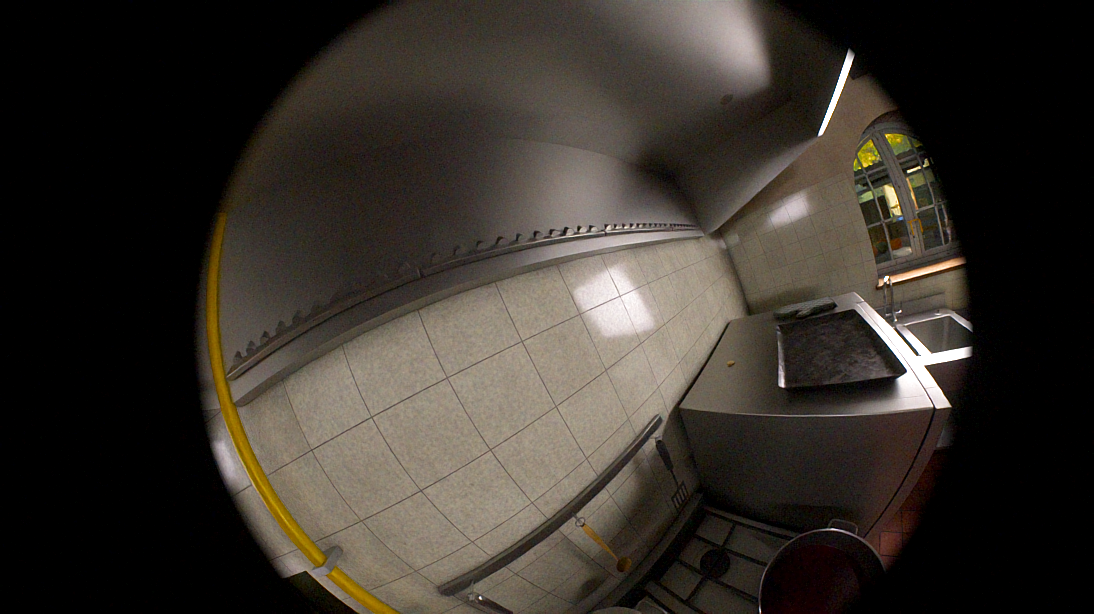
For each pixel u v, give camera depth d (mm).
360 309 186
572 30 124
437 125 231
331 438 145
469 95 203
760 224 1080
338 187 151
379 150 191
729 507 499
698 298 800
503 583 214
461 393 285
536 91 255
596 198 486
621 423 450
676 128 490
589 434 398
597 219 469
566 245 400
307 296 132
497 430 304
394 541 148
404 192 229
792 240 937
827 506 190
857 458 145
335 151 121
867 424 135
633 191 606
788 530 268
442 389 270
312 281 137
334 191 148
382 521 151
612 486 404
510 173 353
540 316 387
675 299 680
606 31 132
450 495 233
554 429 360
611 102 340
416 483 209
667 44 158
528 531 282
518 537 268
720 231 1356
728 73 217
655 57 199
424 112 186
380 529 143
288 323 108
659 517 473
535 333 375
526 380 349
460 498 240
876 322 235
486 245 302
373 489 164
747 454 396
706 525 475
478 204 307
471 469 265
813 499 230
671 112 405
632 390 486
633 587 323
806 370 343
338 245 164
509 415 321
